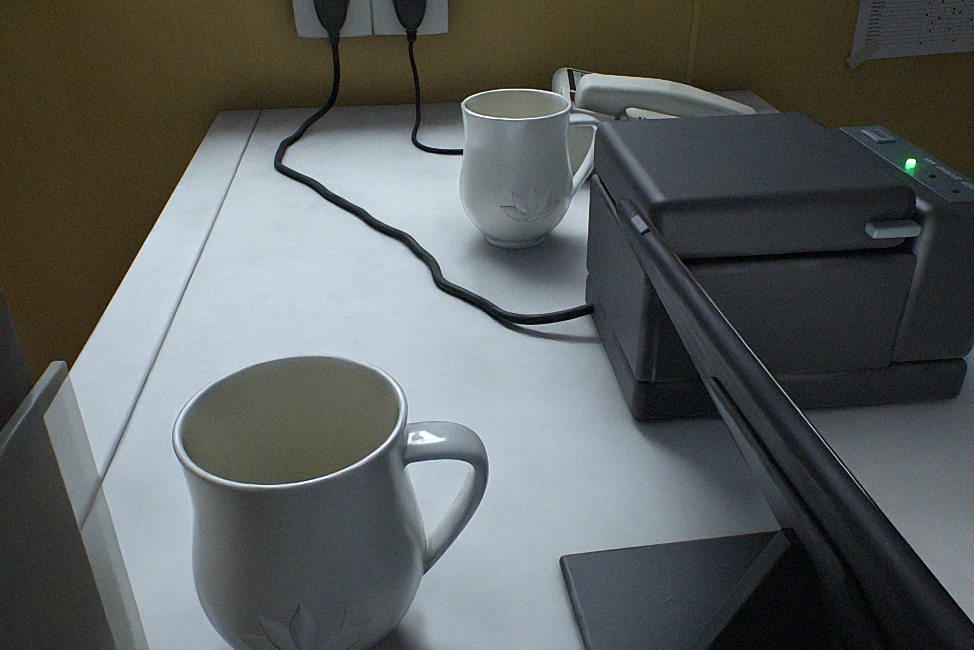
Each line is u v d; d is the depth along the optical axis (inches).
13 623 8.23
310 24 37.95
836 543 9.42
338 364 13.85
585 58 41.55
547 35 40.85
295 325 23.46
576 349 22.22
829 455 8.47
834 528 8.82
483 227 26.79
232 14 39.10
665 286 12.68
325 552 11.88
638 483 17.72
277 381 13.93
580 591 14.87
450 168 33.89
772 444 10.20
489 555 16.04
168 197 42.96
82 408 20.26
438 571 15.72
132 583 15.60
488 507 17.16
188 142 41.72
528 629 14.58
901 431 19.13
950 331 18.82
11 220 42.80
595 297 22.47
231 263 26.81
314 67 40.56
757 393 9.53
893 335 18.74
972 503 17.14
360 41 40.18
